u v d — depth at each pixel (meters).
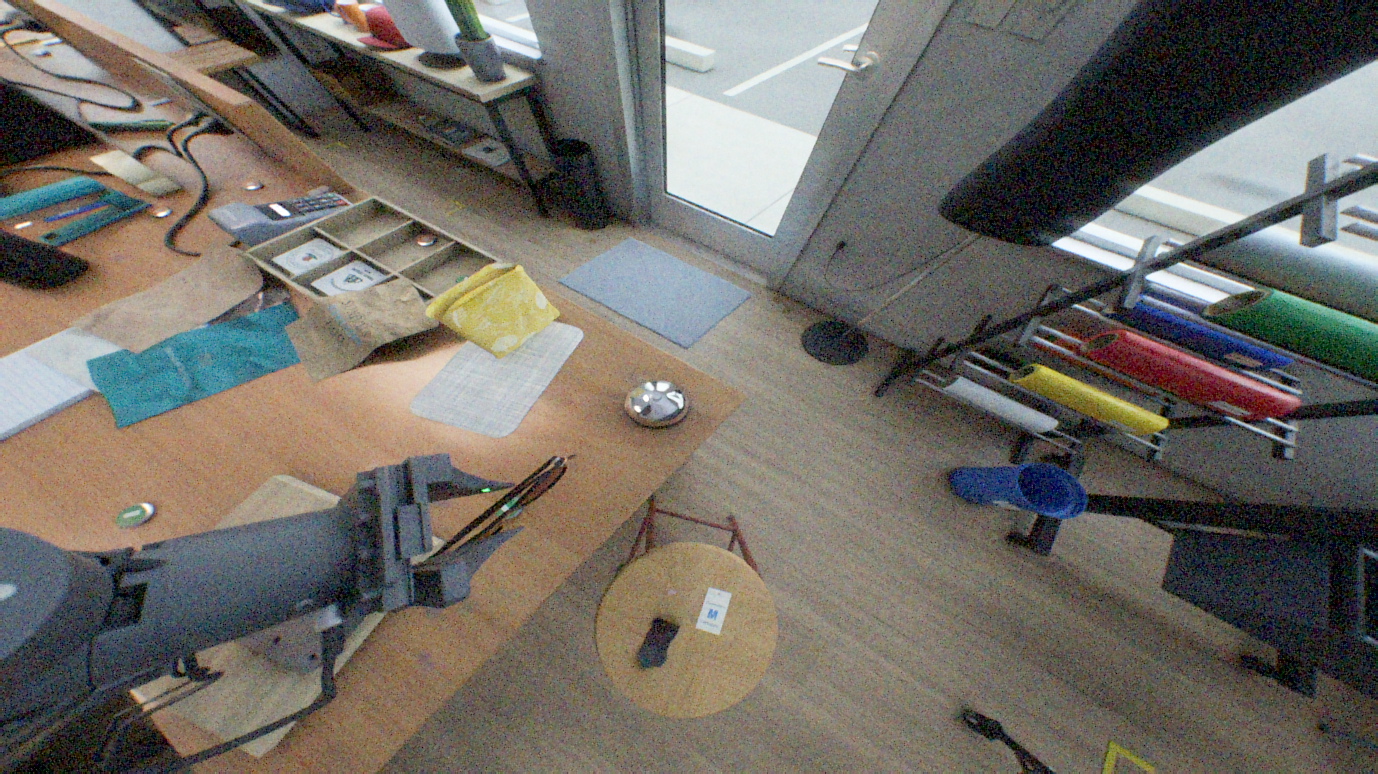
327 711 0.277
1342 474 1.058
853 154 0.998
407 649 0.297
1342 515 0.709
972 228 0.787
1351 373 0.607
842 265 1.394
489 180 2.076
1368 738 1.032
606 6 1.006
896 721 1.003
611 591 0.595
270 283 0.473
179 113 0.650
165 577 0.109
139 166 0.508
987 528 1.265
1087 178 0.620
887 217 1.118
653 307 1.674
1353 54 0.412
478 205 1.967
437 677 0.289
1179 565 0.870
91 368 0.392
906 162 0.952
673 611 0.585
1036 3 0.619
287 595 0.125
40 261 0.434
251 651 0.281
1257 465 1.185
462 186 2.039
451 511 0.349
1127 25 0.479
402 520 0.143
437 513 0.348
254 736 0.117
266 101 2.109
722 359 1.556
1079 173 0.618
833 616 1.117
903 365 1.491
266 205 0.491
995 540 1.247
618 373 0.432
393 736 0.272
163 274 0.472
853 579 1.169
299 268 0.469
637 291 1.717
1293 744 1.018
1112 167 0.593
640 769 0.934
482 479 0.223
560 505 0.356
